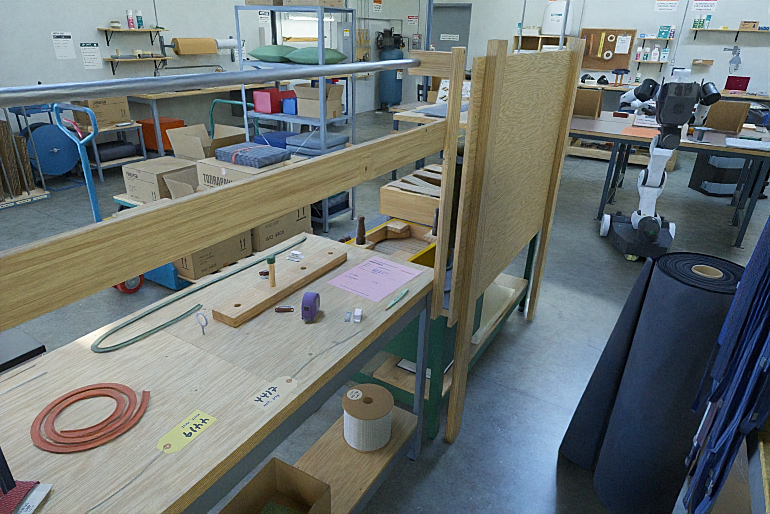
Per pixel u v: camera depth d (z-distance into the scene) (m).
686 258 1.674
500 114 1.810
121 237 0.683
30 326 2.981
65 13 5.478
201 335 1.380
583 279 3.753
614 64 8.935
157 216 0.724
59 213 4.719
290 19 8.376
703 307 1.487
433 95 6.176
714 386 1.207
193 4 6.775
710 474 1.114
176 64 6.775
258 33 7.862
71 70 5.670
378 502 1.941
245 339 1.368
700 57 8.270
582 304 3.405
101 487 0.923
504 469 2.104
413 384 2.242
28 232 4.282
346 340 1.377
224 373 1.233
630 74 8.880
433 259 2.164
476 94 1.567
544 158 2.567
